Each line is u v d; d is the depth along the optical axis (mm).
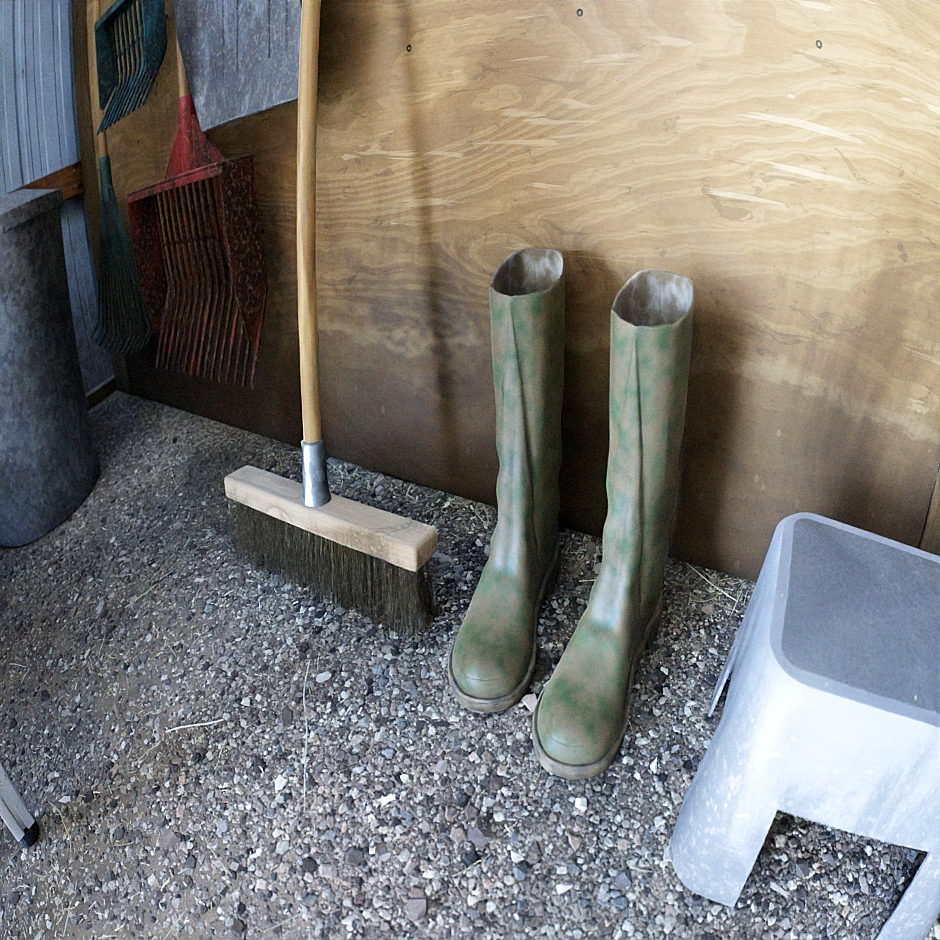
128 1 880
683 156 619
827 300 580
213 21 792
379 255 912
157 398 1500
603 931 444
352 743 640
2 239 777
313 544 829
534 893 485
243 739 642
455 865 516
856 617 393
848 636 380
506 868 509
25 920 387
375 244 908
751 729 394
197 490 1117
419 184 825
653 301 628
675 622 746
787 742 367
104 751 606
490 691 643
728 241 628
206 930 443
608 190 687
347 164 876
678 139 613
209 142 898
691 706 634
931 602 381
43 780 550
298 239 703
